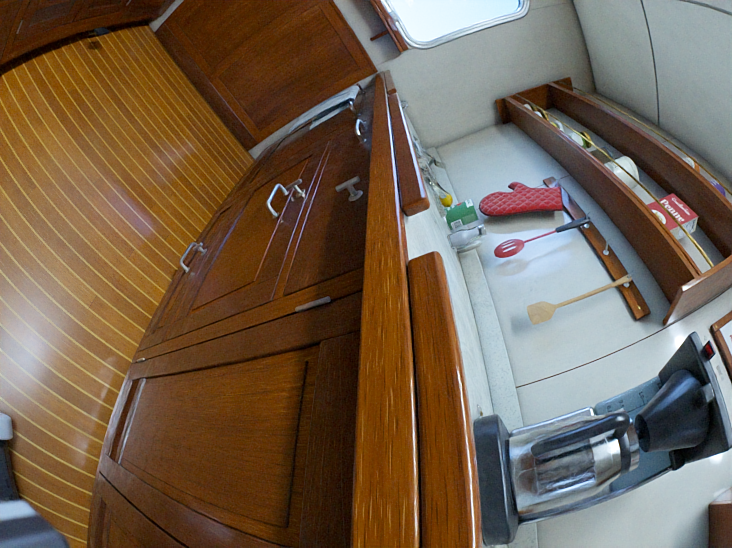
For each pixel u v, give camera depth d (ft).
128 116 2.655
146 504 0.787
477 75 3.985
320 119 3.299
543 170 3.223
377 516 0.408
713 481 0.481
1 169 0.984
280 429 0.823
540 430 0.978
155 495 0.810
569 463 0.743
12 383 0.877
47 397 1.174
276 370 1.015
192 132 3.797
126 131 2.622
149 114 3.008
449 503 0.377
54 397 1.242
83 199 2.002
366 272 0.889
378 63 3.962
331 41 3.673
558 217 2.664
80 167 1.975
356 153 2.084
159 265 2.821
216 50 3.589
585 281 2.091
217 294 1.745
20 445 0.699
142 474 0.966
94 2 1.232
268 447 0.793
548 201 2.645
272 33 3.505
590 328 1.833
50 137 1.560
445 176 4.124
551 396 1.703
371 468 0.485
